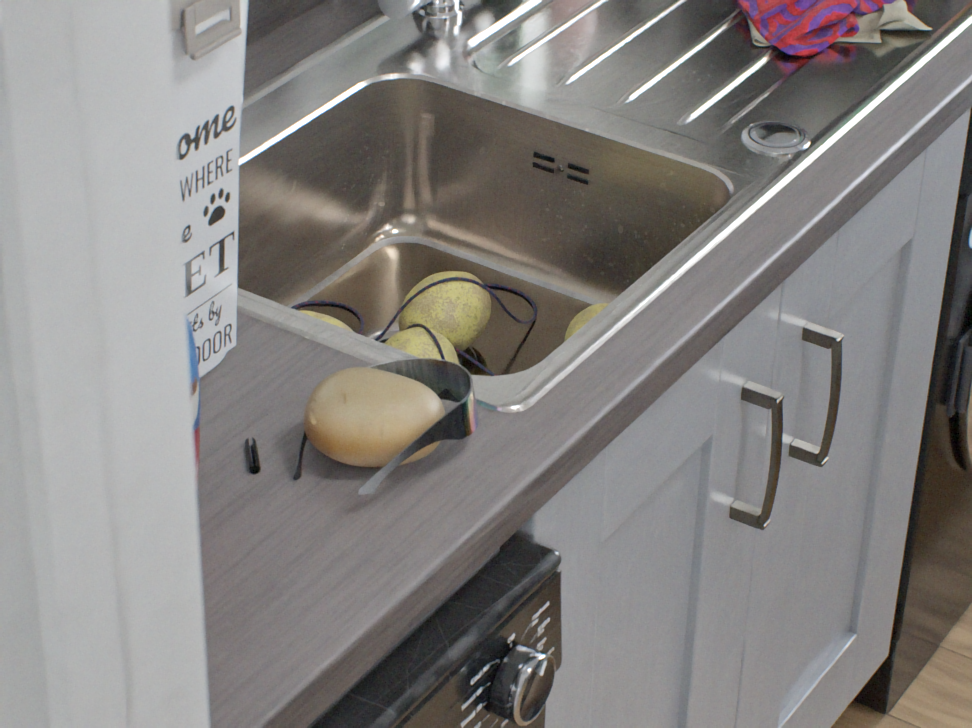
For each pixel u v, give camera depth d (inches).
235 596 63.00
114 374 36.53
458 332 82.78
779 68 90.07
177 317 37.47
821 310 85.17
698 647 85.69
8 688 36.84
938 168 91.15
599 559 75.21
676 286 76.46
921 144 86.85
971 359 102.29
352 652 61.70
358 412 66.40
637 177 84.75
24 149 32.24
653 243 85.62
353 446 66.52
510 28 92.28
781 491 87.85
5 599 36.02
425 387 67.64
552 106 86.33
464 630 66.30
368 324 86.18
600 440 70.84
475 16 92.37
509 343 85.38
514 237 89.04
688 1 94.77
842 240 84.67
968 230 98.05
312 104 85.98
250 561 64.24
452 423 66.87
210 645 61.34
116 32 33.87
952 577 114.32
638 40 91.75
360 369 67.74
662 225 85.05
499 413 70.32
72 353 34.64
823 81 88.53
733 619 87.94
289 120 84.92
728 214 80.07
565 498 71.42
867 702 112.32
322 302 87.12
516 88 87.43
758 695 93.38
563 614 74.17
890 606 105.20
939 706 113.80
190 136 65.84
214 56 65.39
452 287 82.99
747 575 87.67
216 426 69.40
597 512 73.84
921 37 91.84
